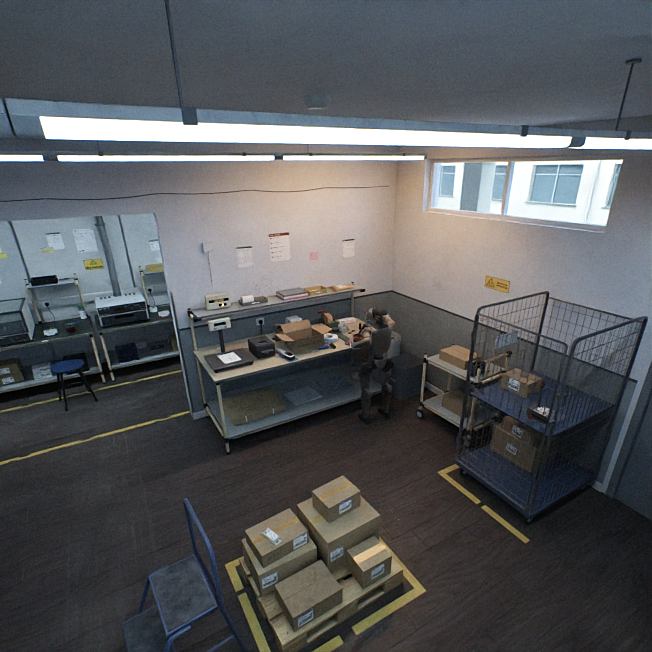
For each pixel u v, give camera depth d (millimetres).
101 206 3209
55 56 1029
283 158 2621
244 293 4065
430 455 3710
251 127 676
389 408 4439
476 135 915
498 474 3256
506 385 3179
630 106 2065
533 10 758
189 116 622
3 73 1209
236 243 3849
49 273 4889
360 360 5152
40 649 2239
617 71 1274
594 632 2297
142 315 4973
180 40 906
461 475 3464
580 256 2999
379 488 3334
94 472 3533
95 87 1417
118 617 2391
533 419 2811
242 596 2498
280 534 2417
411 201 4364
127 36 877
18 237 4623
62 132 560
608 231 2804
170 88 1444
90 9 729
